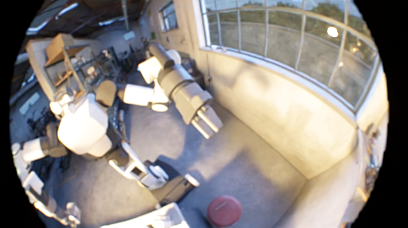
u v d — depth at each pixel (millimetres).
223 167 1357
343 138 397
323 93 550
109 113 1795
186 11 1512
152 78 300
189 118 274
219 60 1610
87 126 311
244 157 1400
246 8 825
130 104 2862
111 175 1369
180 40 2323
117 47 6235
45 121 1083
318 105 617
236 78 1501
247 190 1068
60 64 724
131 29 6049
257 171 1213
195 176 1323
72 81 1066
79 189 1044
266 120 1344
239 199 1010
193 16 1465
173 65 271
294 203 723
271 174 1127
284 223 542
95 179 1277
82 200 893
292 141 1040
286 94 918
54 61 526
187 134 1849
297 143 973
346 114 343
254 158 1354
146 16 3683
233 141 1618
